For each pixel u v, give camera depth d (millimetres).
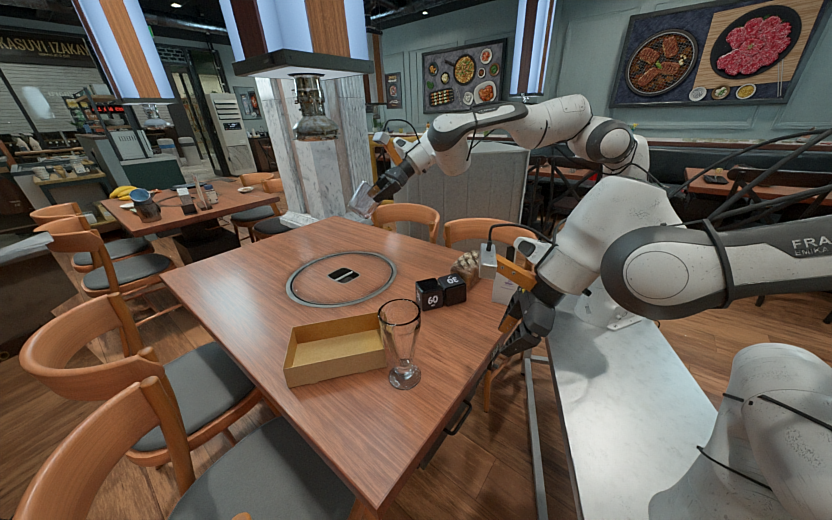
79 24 4550
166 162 3292
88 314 874
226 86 6419
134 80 1682
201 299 943
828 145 2607
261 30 618
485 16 4326
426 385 621
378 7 4579
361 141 1799
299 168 1746
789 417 330
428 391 607
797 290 239
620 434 677
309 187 1700
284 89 1487
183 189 1762
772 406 351
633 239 302
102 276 1685
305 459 755
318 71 714
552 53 3909
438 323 801
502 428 1267
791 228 239
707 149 2967
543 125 725
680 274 270
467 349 710
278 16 579
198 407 901
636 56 3449
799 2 2657
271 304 906
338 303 901
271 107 1624
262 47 634
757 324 1803
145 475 1143
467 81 4790
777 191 1843
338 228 1490
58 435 1100
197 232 2153
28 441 1007
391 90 5857
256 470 734
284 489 695
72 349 818
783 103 2917
